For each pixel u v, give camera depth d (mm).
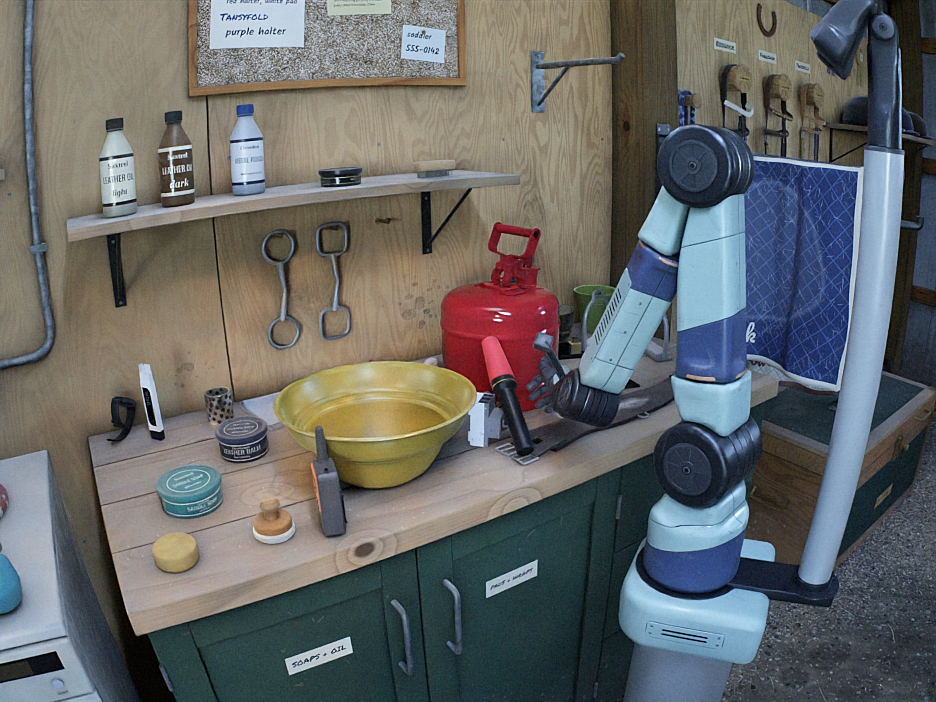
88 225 929
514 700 1253
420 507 996
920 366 3271
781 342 1501
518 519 1092
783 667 1636
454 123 1508
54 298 1108
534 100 1609
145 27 1060
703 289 783
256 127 1136
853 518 1917
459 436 1224
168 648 786
